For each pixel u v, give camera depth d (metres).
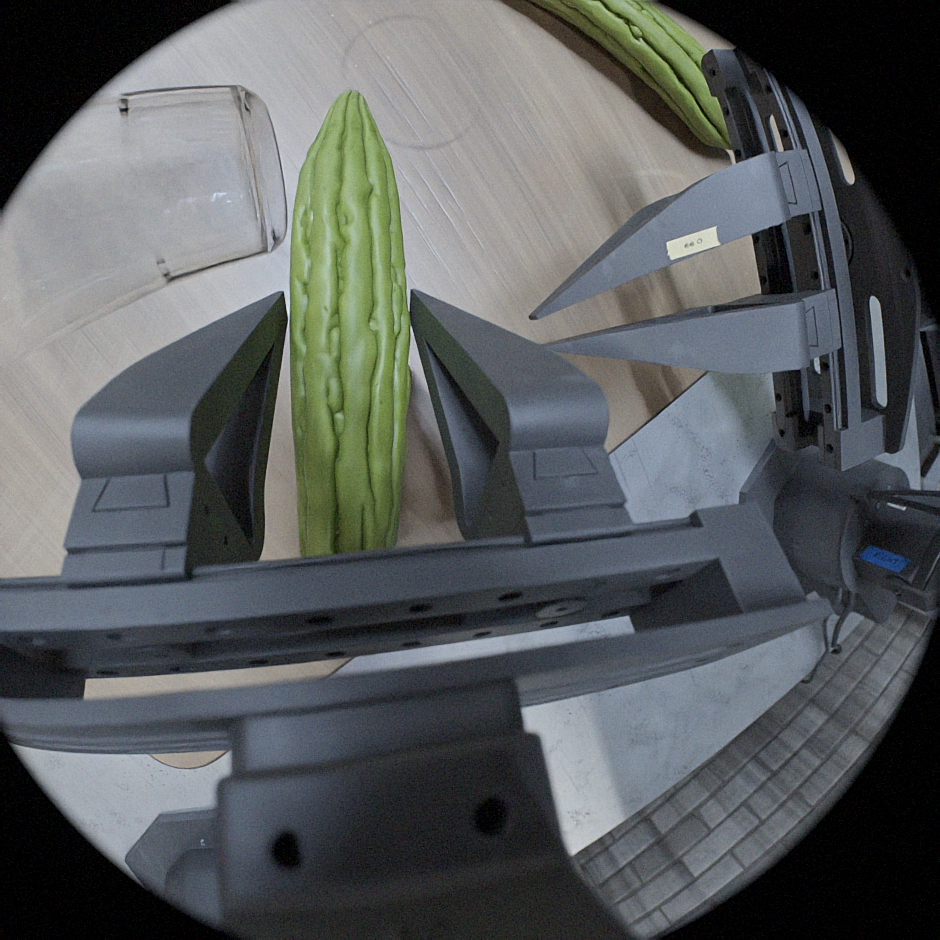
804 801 0.896
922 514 0.317
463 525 0.117
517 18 0.182
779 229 0.138
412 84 0.180
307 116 0.173
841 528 0.345
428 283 0.200
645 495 0.377
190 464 0.069
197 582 0.062
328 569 0.065
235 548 0.090
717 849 0.940
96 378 0.174
